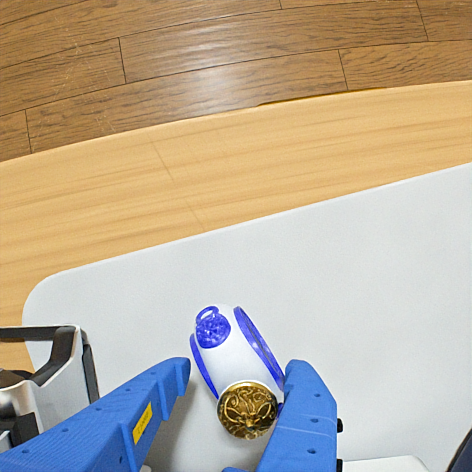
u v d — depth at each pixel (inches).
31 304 5.68
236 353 4.16
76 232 5.74
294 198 5.85
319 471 2.44
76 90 34.13
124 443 3.14
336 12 34.78
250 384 3.56
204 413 5.88
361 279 5.88
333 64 35.04
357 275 5.88
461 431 6.12
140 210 5.76
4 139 34.03
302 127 5.80
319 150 5.83
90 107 34.28
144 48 34.21
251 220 5.76
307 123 5.80
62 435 2.85
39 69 33.84
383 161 5.88
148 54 34.26
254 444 5.95
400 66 35.32
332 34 34.88
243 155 5.79
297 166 5.83
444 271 5.94
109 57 34.10
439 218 5.89
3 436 3.25
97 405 3.33
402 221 5.87
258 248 5.79
